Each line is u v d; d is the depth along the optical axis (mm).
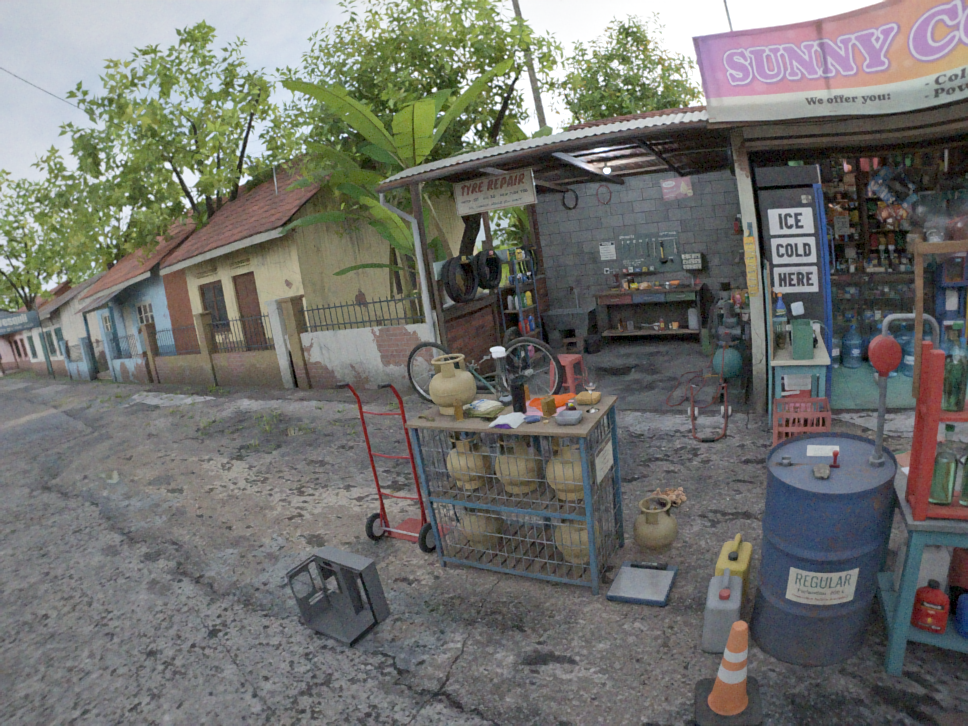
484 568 2960
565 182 8017
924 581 1731
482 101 9604
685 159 6564
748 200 4164
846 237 5227
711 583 2120
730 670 1621
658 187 7586
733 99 3560
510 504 2785
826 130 3710
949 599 1648
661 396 5570
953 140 4264
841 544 1611
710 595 2039
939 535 1432
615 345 8200
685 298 7257
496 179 5413
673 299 7346
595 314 8525
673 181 7445
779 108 3402
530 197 5293
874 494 1551
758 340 4443
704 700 1743
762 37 3276
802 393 3838
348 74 8879
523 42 7744
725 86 3559
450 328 6449
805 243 4077
